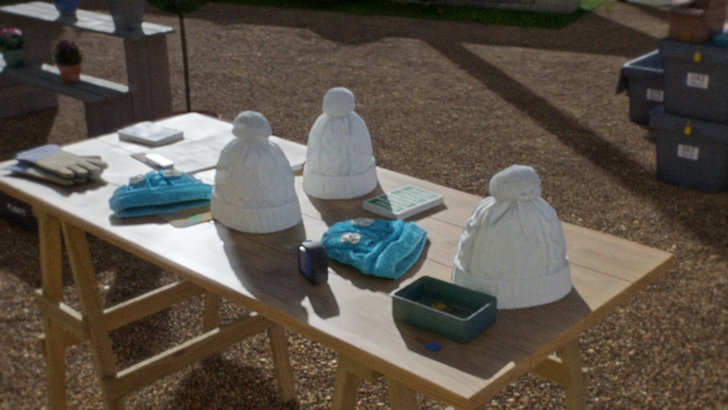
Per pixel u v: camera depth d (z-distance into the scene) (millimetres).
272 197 1875
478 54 6871
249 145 1888
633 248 1793
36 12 5176
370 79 6207
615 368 2814
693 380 2747
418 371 1389
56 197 2089
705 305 3175
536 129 5104
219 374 2801
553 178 4365
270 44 7327
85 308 2186
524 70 6390
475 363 1409
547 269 1577
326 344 1511
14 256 3619
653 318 3088
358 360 1466
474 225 1576
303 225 1920
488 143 4879
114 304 3230
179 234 1884
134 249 1856
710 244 3641
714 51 3915
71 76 4654
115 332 3051
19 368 2849
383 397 2683
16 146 4937
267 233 1883
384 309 1573
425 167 4536
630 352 2888
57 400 2513
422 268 1721
